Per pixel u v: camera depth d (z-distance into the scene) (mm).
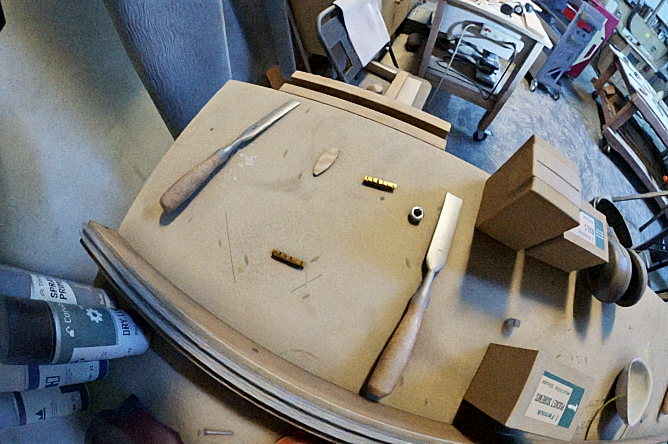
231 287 273
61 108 375
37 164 358
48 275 465
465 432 186
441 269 277
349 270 280
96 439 114
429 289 255
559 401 134
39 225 410
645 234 1125
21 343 71
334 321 260
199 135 355
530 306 253
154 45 311
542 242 245
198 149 345
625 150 1187
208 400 223
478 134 1333
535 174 186
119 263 217
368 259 284
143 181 816
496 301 259
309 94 378
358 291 271
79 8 264
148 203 315
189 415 213
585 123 1557
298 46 1178
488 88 1085
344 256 285
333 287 273
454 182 317
